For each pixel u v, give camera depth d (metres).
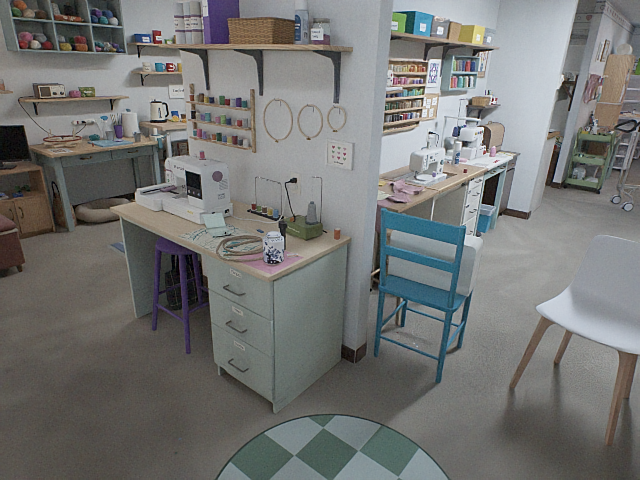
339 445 1.871
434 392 2.201
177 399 2.099
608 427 1.918
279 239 1.778
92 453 1.799
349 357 2.395
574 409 2.122
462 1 3.698
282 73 2.140
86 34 4.035
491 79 4.603
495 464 1.813
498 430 1.983
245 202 2.603
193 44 2.175
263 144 2.365
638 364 2.466
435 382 2.271
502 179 4.251
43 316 2.722
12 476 1.690
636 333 1.921
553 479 1.755
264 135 2.341
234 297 1.938
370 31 1.782
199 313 2.811
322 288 2.066
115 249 3.687
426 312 2.913
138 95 4.722
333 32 1.893
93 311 2.793
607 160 5.875
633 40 8.097
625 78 6.288
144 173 5.017
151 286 2.757
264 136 2.343
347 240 2.112
